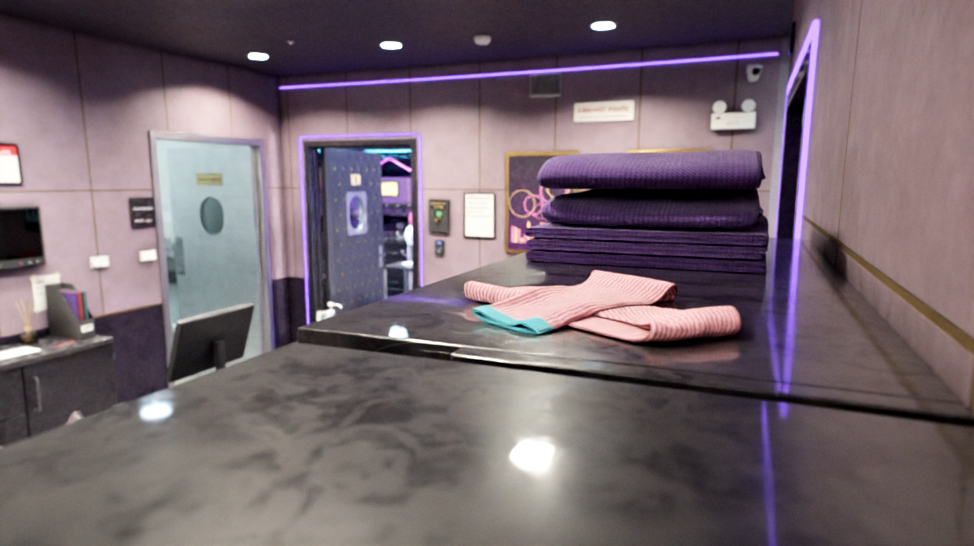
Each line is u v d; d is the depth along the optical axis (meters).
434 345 0.472
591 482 0.256
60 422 3.553
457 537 0.217
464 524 0.225
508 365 0.427
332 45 4.214
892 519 0.232
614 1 3.165
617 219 0.874
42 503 0.243
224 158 5.440
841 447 0.292
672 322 0.478
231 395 0.359
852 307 0.602
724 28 3.760
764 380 0.387
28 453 0.287
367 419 0.322
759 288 0.704
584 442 0.295
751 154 0.845
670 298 0.632
